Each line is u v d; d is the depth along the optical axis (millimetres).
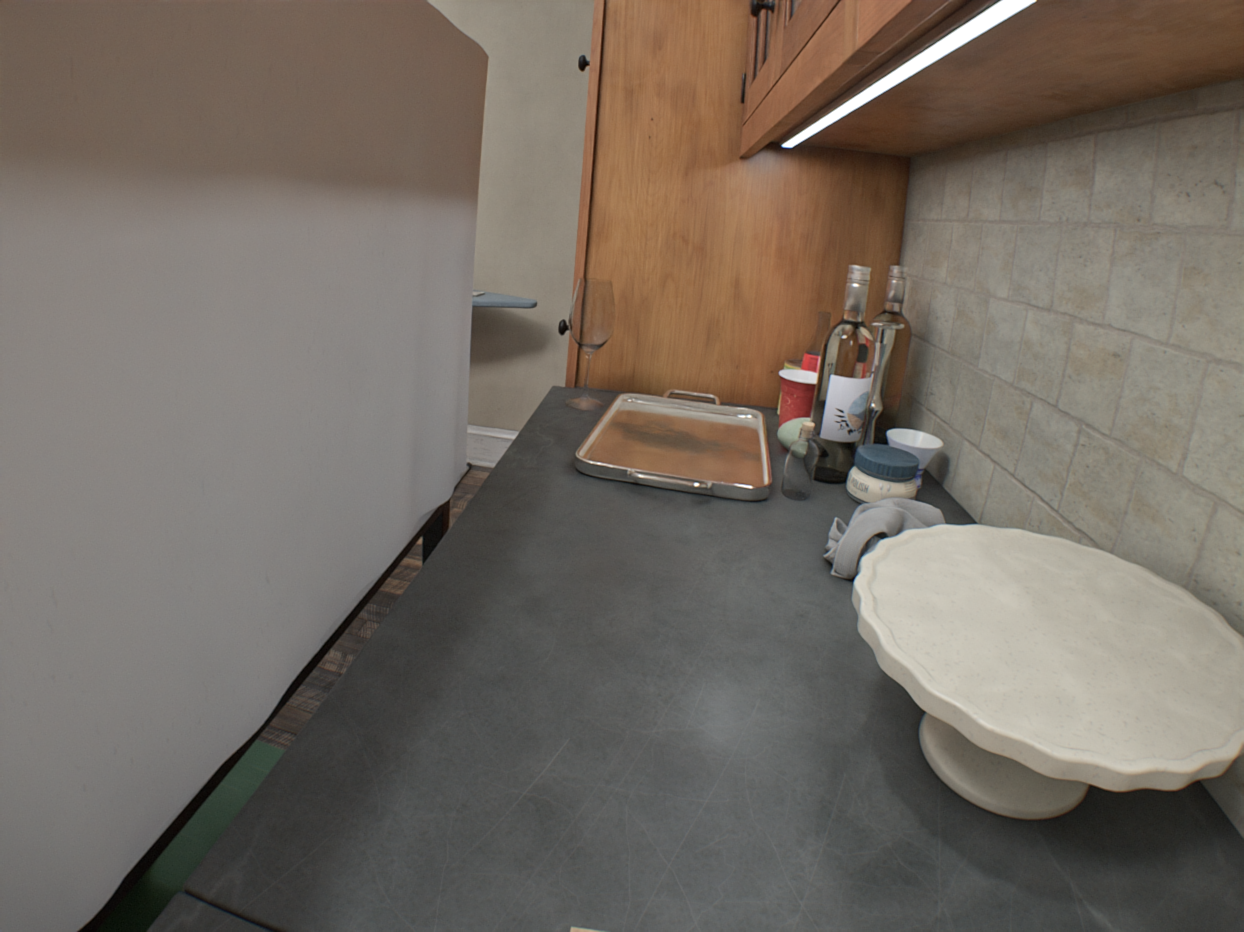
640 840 299
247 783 939
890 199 1092
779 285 1158
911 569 399
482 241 2933
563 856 288
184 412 315
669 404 1138
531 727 388
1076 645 296
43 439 222
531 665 453
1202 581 329
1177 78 365
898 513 636
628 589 566
